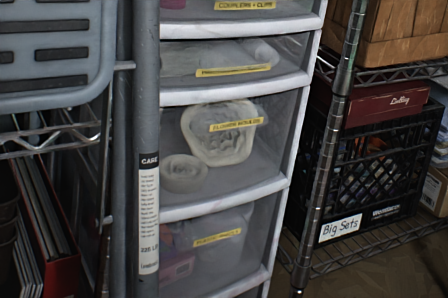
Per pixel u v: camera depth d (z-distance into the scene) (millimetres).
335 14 993
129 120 505
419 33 993
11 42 407
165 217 847
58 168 1209
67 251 696
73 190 962
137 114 482
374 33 922
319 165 968
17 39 409
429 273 1433
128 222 517
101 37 444
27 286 651
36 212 743
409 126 1105
